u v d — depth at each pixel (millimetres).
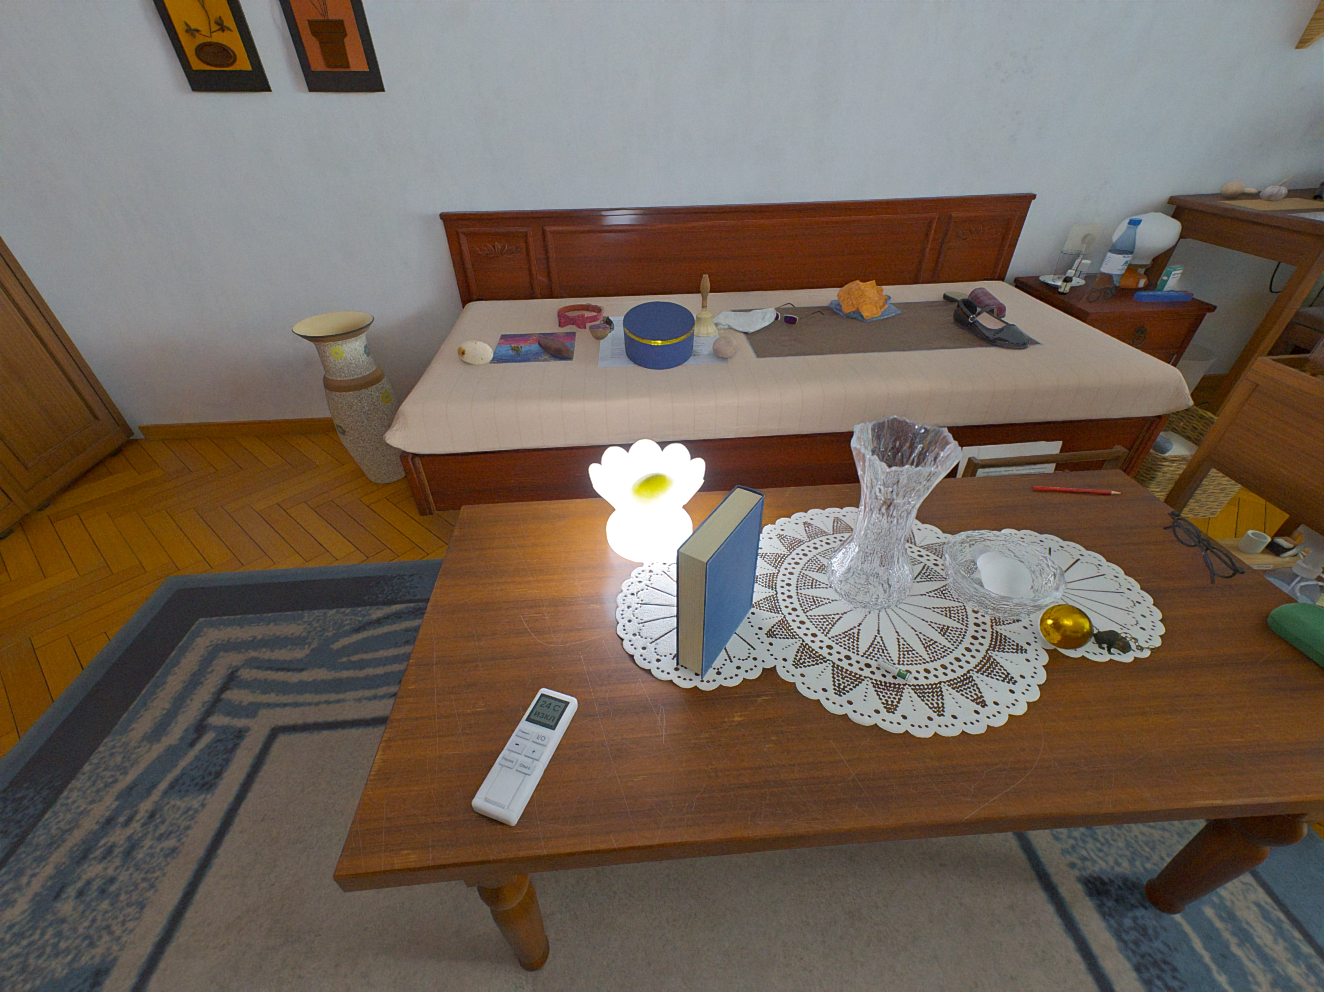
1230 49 1747
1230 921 927
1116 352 1481
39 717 1255
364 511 1824
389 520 1785
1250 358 1754
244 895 969
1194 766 642
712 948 898
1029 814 602
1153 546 932
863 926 919
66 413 1912
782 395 1350
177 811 1081
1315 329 1869
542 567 909
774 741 667
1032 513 1004
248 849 1025
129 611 1496
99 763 1161
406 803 617
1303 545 1164
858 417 1392
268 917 943
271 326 2001
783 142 1787
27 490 1781
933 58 1695
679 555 636
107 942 925
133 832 1054
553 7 1563
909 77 1717
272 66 1595
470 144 1729
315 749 1172
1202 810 616
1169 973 875
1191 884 871
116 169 1709
